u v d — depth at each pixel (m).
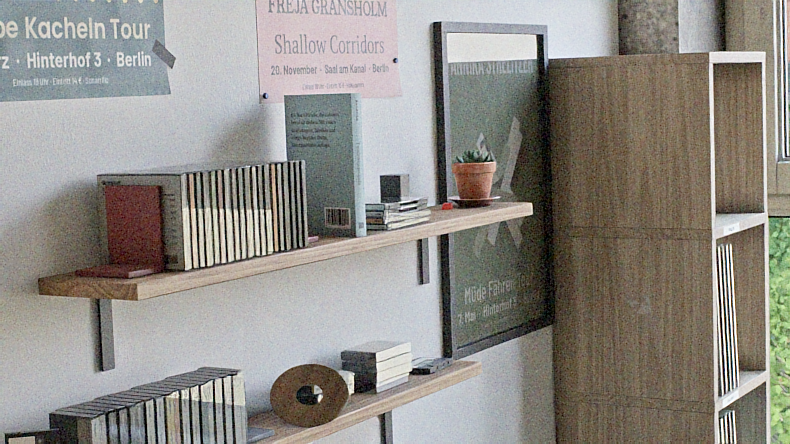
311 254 2.112
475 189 2.669
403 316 2.670
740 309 3.360
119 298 1.807
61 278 1.862
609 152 3.103
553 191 3.177
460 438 2.863
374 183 2.577
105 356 1.980
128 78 2.023
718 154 3.352
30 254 1.870
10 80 1.834
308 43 2.395
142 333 2.058
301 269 2.390
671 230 3.050
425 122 2.726
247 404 2.270
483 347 2.898
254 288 2.281
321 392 2.257
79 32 1.939
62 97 1.914
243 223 1.988
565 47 3.251
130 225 1.909
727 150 3.340
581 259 3.159
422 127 2.717
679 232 3.041
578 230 3.156
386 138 2.609
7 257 1.836
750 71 3.295
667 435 3.098
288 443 2.131
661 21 3.450
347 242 2.192
